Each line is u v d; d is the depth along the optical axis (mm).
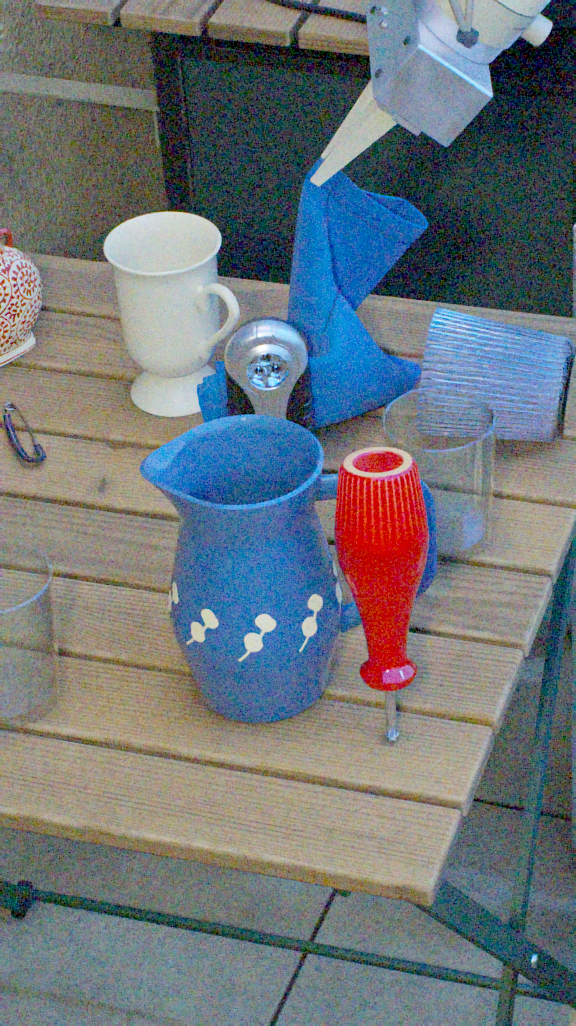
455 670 1719
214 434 1654
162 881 2617
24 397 1991
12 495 1906
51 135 2896
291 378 1864
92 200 3026
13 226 2842
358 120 1832
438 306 2051
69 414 1971
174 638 1762
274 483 1670
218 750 1674
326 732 1681
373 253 1924
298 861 1594
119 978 2521
